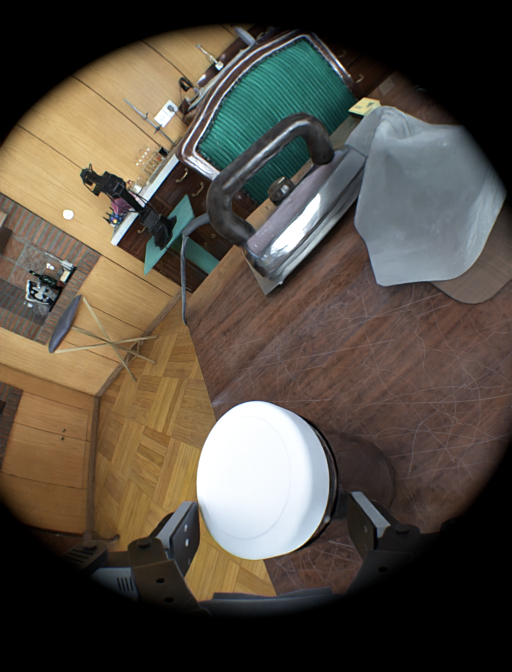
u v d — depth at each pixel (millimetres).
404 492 163
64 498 1820
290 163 578
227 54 1520
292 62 477
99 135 1612
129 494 1667
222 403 332
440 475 153
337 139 424
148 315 2520
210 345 410
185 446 1500
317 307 295
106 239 2017
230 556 987
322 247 333
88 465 2189
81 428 2424
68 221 1847
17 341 2204
